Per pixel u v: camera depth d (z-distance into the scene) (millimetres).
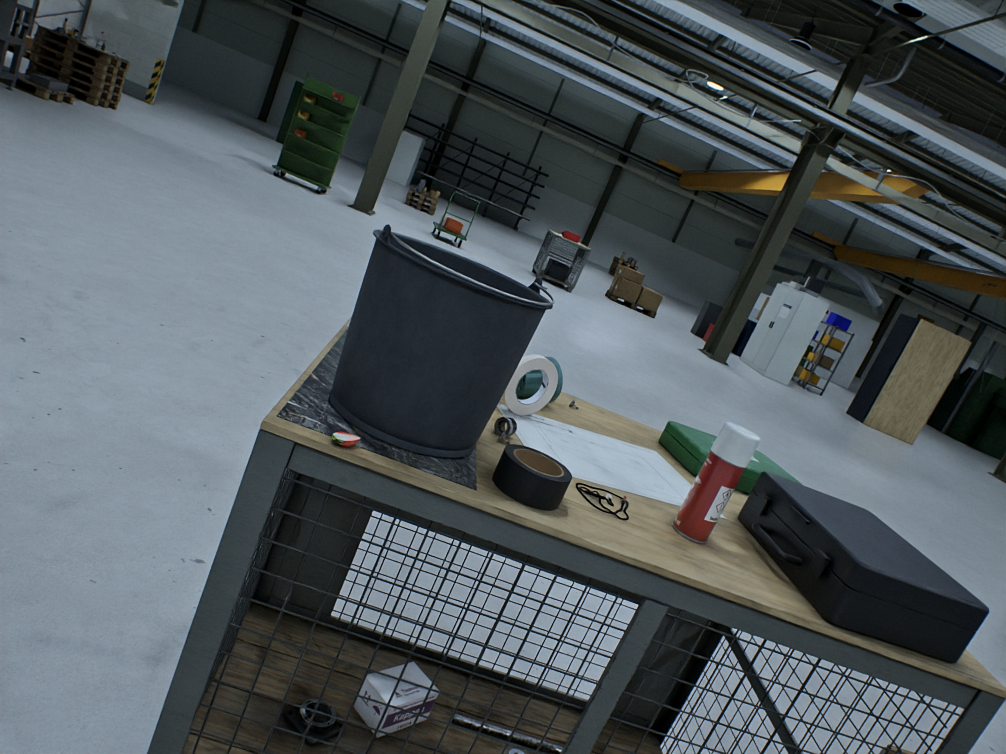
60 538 2080
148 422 2923
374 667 1919
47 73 12208
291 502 1901
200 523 2434
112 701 1649
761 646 1125
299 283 6214
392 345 1039
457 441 1112
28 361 2977
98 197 6142
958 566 6430
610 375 8192
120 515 2295
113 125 10753
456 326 1021
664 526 1236
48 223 4868
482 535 1046
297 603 1977
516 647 2517
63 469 2393
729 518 1432
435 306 1012
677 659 2087
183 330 4046
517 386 1627
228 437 3088
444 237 15410
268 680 1723
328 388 1192
